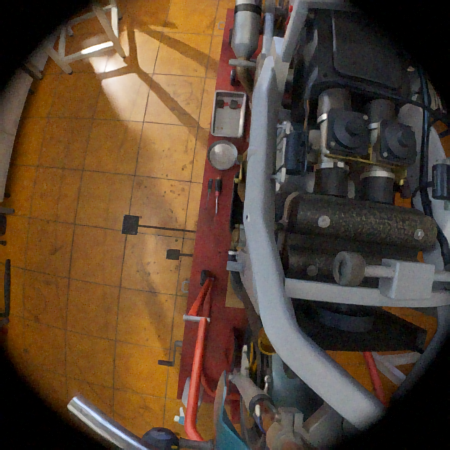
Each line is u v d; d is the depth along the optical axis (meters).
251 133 0.365
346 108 0.370
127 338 1.259
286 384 0.479
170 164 1.296
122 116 1.306
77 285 1.268
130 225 0.992
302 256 0.345
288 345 0.207
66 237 1.278
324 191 0.372
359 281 0.227
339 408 0.180
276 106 0.445
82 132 1.301
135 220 1.002
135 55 1.321
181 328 1.263
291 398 0.459
